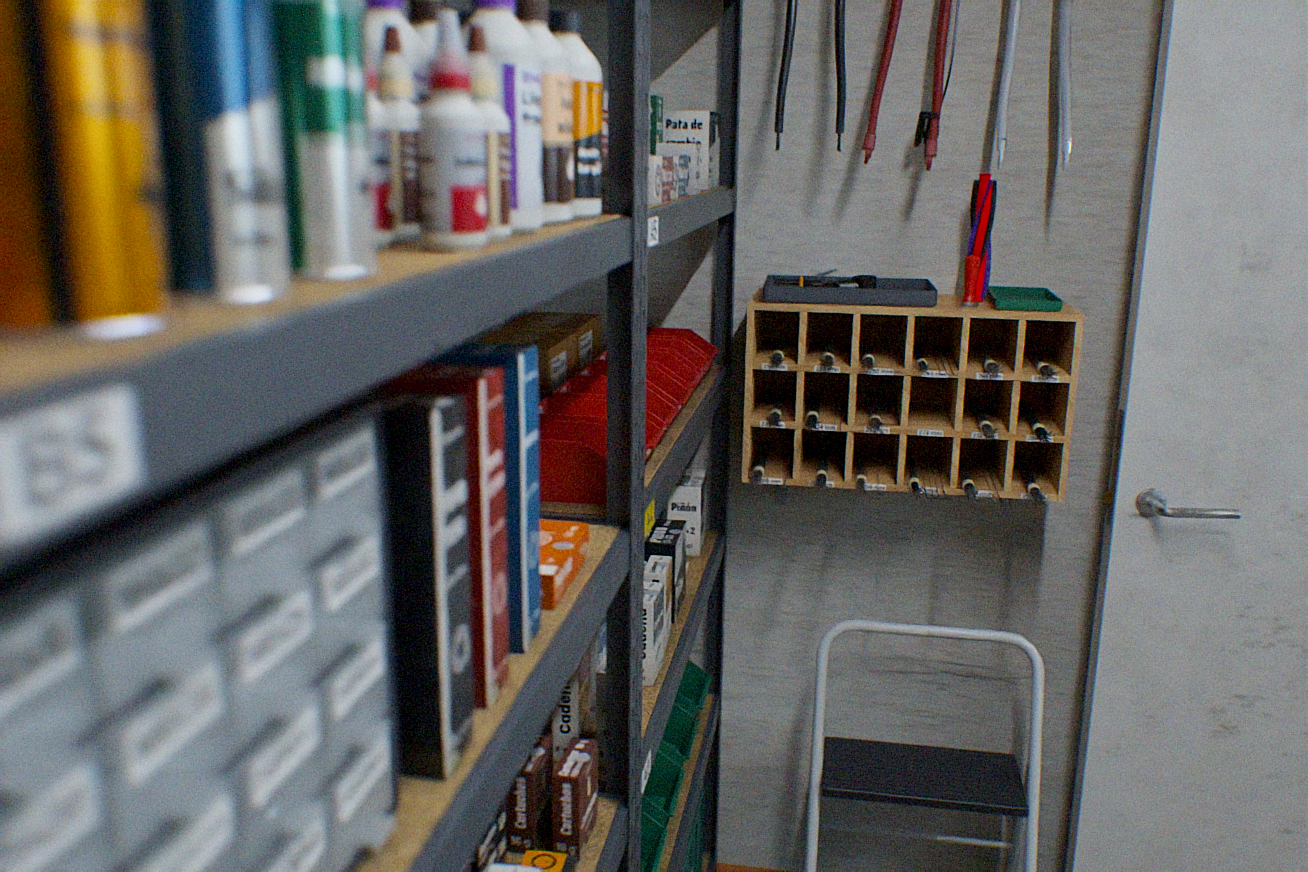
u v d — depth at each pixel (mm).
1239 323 1923
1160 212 1883
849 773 2183
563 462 1346
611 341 1243
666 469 1508
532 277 820
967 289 1997
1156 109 1863
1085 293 2135
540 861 1190
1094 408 2182
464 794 747
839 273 2203
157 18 468
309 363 487
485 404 809
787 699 2433
